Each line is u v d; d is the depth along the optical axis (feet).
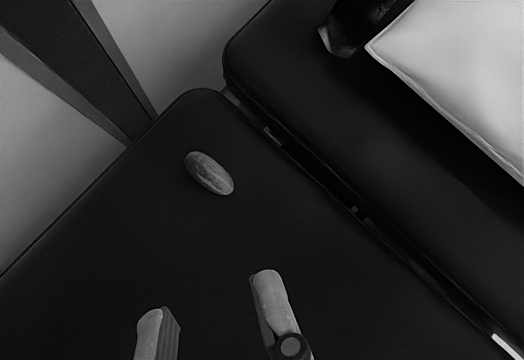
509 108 0.858
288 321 0.403
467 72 0.833
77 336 0.864
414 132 1.029
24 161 1.244
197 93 0.992
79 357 0.860
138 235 0.911
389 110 1.022
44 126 1.186
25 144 1.173
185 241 0.930
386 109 1.021
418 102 1.041
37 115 1.110
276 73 0.977
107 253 0.894
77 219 0.893
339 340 0.974
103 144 1.705
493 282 1.034
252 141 0.992
